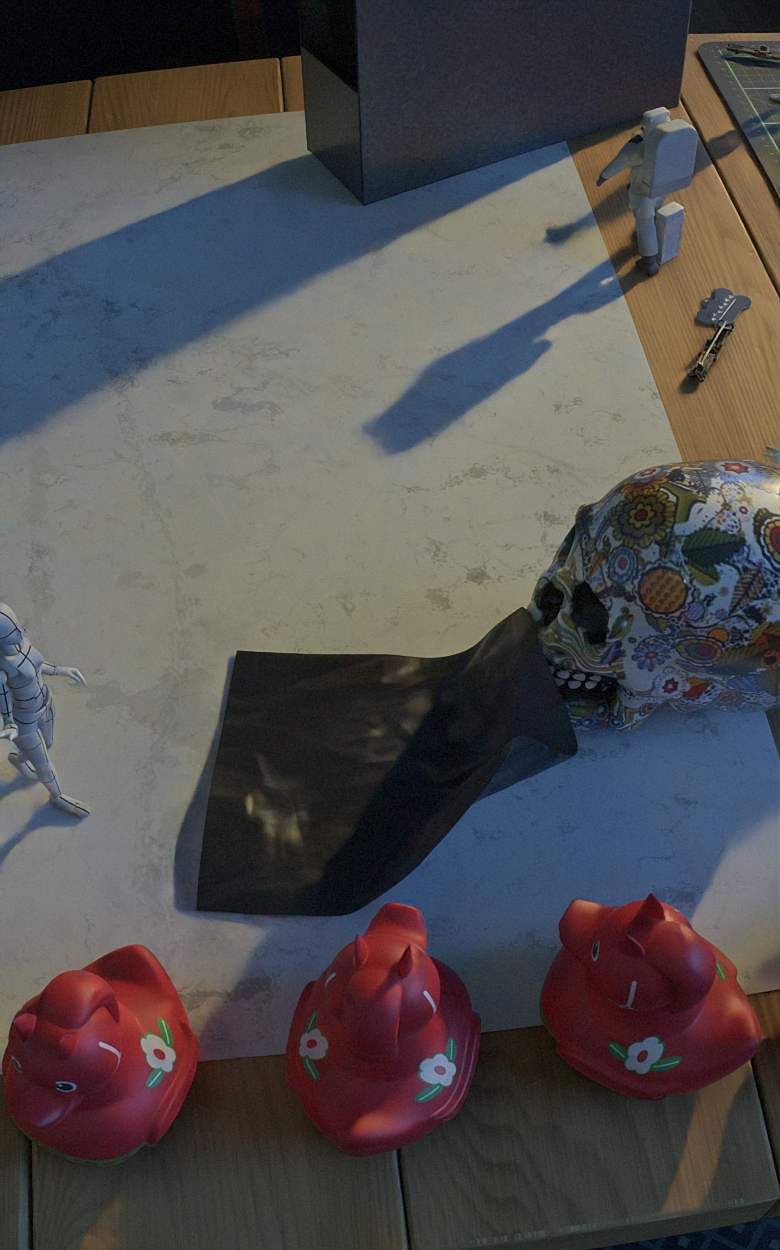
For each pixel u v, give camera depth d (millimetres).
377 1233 488
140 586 687
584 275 833
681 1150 504
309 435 751
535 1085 524
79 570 695
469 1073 500
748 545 542
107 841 597
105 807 608
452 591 680
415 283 831
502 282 830
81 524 715
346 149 866
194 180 910
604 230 864
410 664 649
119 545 705
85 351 802
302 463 738
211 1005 548
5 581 692
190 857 591
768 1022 536
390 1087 484
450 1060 496
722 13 2569
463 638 662
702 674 574
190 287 836
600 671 579
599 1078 501
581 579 568
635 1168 500
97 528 713
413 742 623
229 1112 519
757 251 853
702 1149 503
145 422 761
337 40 868
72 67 1329
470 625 667
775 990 544
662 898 573
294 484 728
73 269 853
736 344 792
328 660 652
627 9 869
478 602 675
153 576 691
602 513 566
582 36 868
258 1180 502
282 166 917
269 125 952
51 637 669
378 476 730
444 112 858
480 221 870
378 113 832
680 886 576
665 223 815
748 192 890
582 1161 503
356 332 804
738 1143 504
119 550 703
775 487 560
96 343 806
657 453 736
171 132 951
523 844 591
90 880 585
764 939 558
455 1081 496
